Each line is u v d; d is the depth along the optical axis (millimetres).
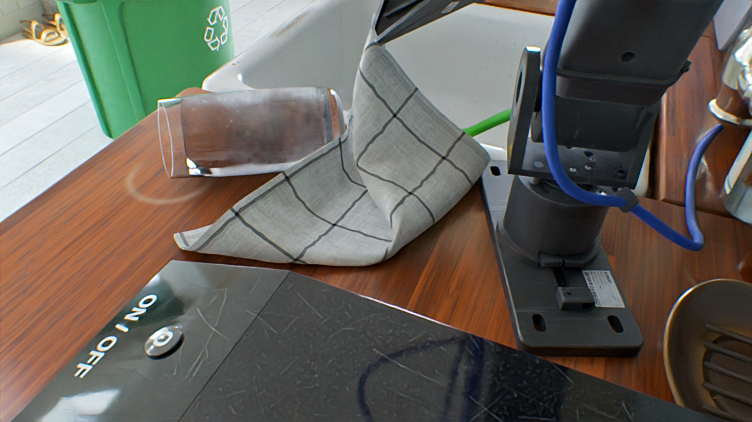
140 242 405
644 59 278
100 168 470
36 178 1905
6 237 405
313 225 416
